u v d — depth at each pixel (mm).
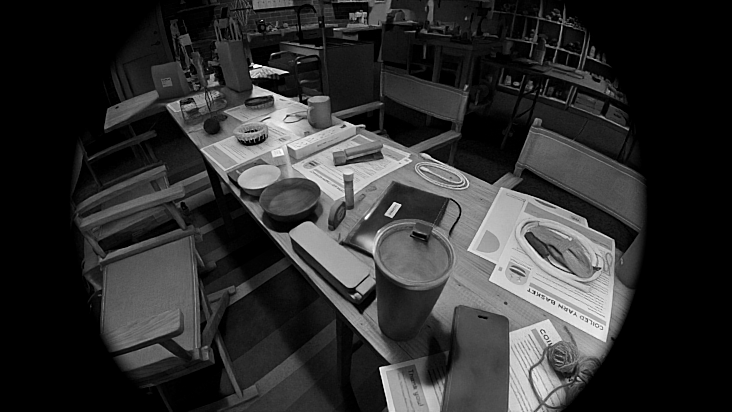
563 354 286
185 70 1642
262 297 1229
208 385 912
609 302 367
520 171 838
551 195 1794
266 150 797
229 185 656
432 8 4192
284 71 1784
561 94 3386
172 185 2001
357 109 1368
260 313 1164
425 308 275
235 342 1055
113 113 1355
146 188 1238
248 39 3408
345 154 723
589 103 2956
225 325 1114
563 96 3378
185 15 3148
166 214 1046
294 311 1172
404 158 738
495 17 3418
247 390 888
